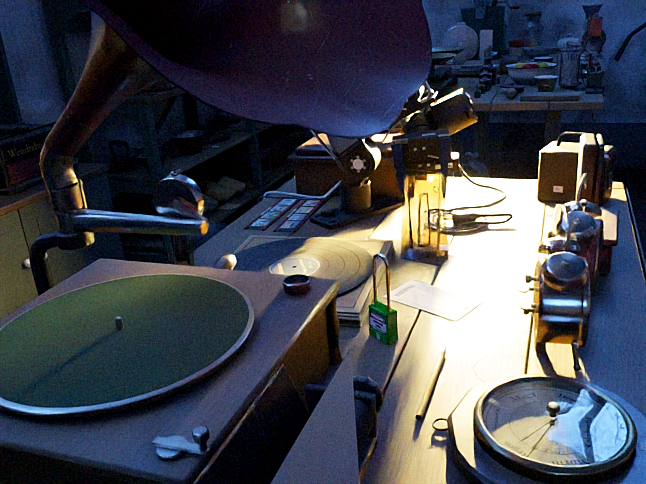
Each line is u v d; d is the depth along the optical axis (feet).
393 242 3.702
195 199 2.201
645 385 2.278
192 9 1.833
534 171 9.940
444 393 2.318
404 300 3.010
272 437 1.421
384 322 2.625
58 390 1.675
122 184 9.299
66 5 8.486
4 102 8.057
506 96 7.875
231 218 11.989
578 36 12.385
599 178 3.503
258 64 1.648
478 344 2.611
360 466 1.472
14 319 2.082
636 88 12.388
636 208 10.967
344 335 2.754
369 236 3.838
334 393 1.218
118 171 9.639
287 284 2.183
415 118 3.836
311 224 4.084
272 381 1.482
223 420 1.572
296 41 1.711
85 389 1.671
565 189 4.059
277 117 1.236
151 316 2.031
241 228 4.107
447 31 10.123
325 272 3.173
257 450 1.364
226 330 1.912
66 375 1.741
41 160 2.219
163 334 1.916
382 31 1.713
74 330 1.980
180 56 1.850
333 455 1.237
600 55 9.021
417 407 2.253
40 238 2.416
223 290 2.173
